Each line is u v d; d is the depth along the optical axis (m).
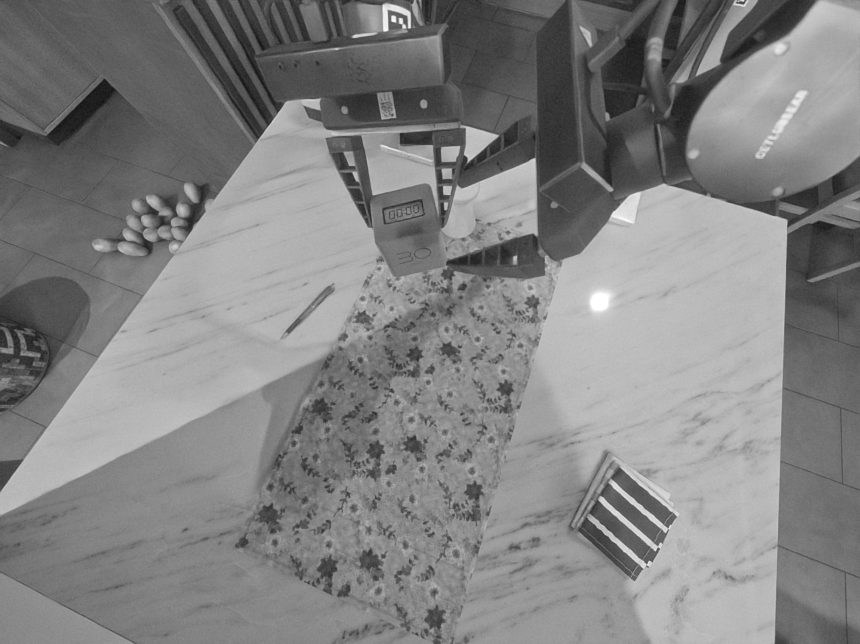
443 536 0.462
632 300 0.587
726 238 0.632
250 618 0.433
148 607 0.435
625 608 0.440
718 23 0.292
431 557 0.454
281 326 0.565
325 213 0.641
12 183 1.552
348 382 0.531
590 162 0.147
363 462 0.492
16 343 1.197
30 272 1.402
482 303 0.578
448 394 0.526
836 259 1.464
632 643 0.428
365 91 0.199
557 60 0.173
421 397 0.524
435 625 0.429
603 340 0.562
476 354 0.548
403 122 0.251
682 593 0.446
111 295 1.371
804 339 1.340
